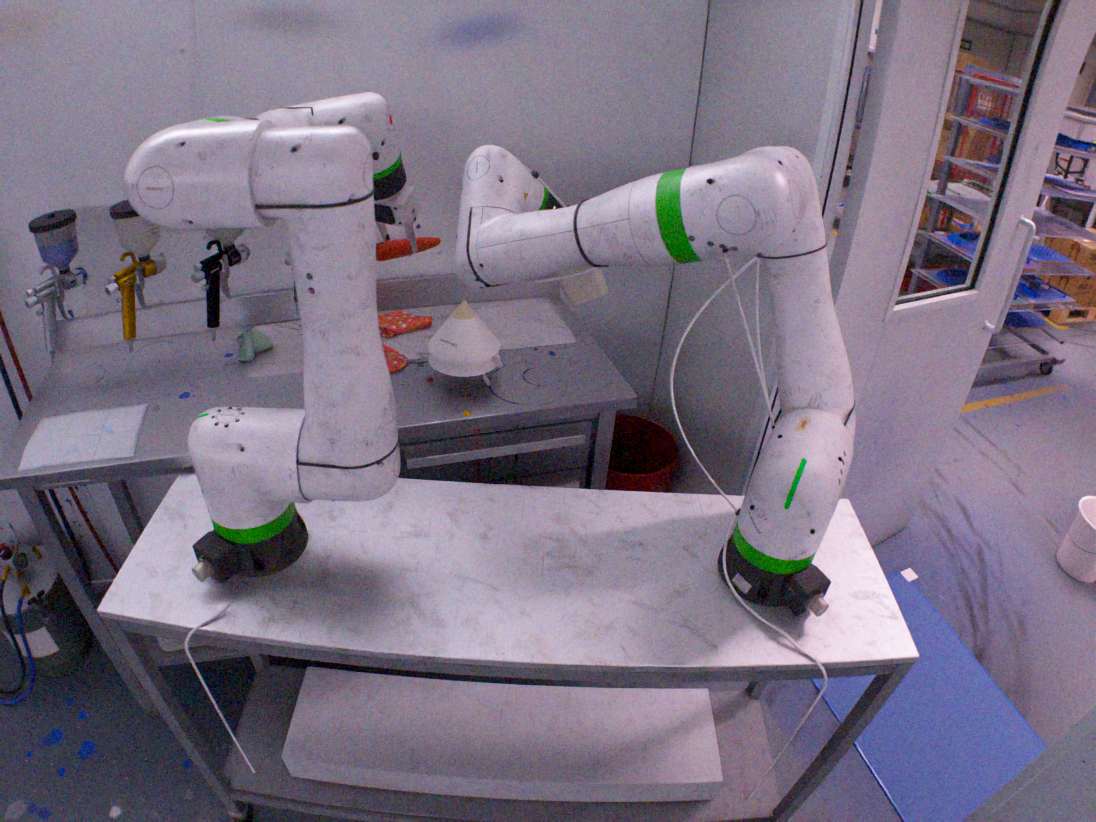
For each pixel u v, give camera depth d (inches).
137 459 44.06
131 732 59.76
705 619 37.43
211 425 34.31
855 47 41.75
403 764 49.34
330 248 27.54
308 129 26.01
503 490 46.22
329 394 31.70
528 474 57.42
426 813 49.44
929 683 69.53
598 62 58.38
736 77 56.25
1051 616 77.34
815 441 35.74
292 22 48.74
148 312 57.52
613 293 73.57
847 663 34.82
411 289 64.85
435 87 55.70
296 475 34.13
